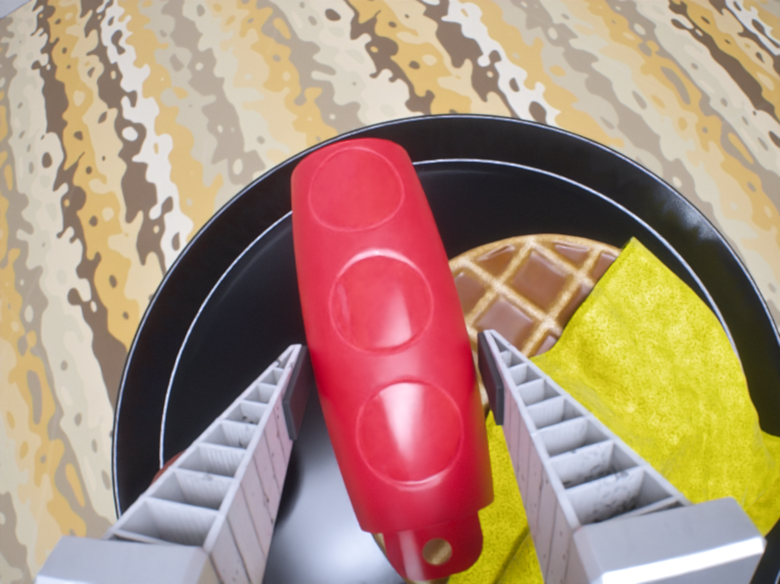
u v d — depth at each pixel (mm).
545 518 87
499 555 183
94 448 288
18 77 391
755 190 313
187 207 333
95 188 344
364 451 134
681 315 210
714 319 210
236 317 307
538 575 165
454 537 127
